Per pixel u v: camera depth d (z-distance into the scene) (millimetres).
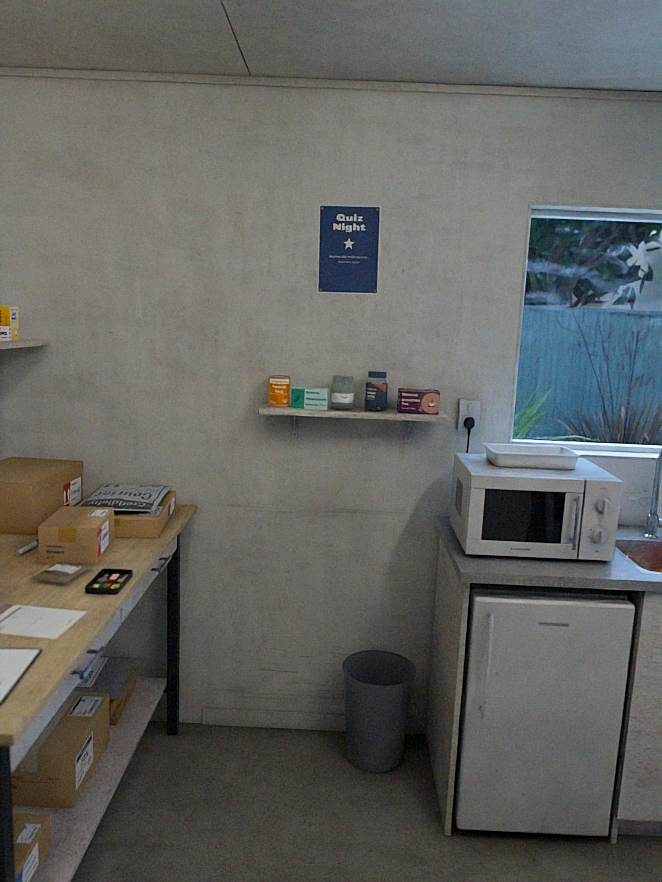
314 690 2802
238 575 2728
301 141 2458
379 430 2623
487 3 1791
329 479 2657
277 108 2442
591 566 2180
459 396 2596
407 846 2218
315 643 2768
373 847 2208
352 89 2427
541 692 2156
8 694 1322
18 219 2521
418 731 2823
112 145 2472
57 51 2259
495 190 2473
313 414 2446
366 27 1971
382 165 2466
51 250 2536
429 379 2587
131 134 2465
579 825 2229
